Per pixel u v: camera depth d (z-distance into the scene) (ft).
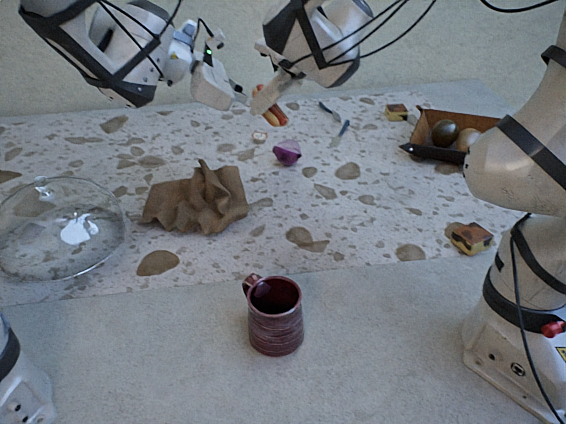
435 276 3.103
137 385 2.531
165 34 2.700
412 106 5.163
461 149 4.149
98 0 2.190
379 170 4.150
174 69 3.039
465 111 5.028
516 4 5.346
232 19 5.130
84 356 2.692
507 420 2.315
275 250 3.352
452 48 5.568
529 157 1.906
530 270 2.163
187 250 3.383
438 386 2.469
